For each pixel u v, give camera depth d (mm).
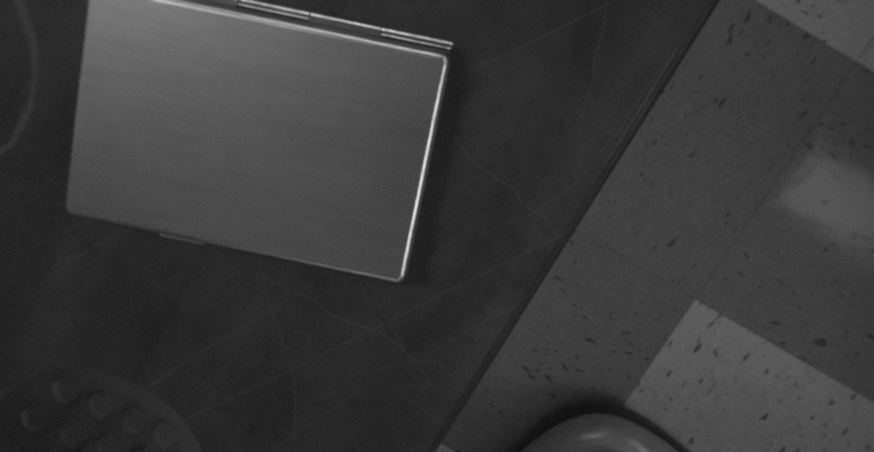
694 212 962
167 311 248
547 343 1005
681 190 957
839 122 932
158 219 230
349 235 228
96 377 94
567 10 224
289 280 244
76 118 225
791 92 927
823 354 992
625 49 225
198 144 225
